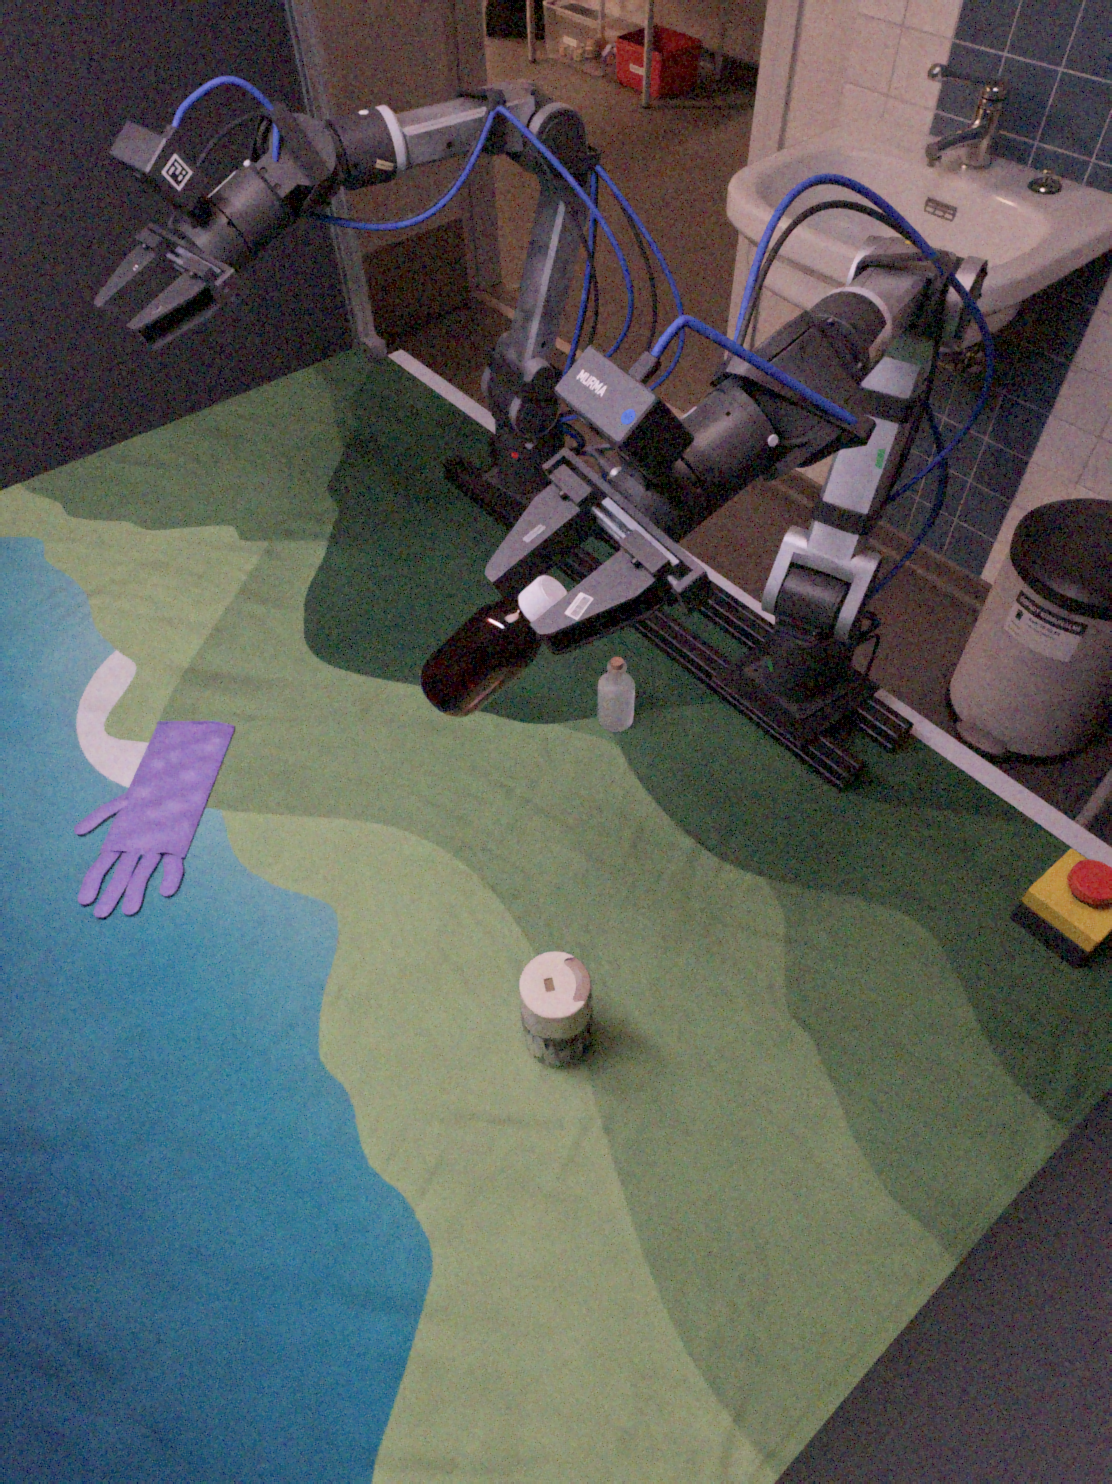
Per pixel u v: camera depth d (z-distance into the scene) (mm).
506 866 954
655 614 1134
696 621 1163
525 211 3506
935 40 1644
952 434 1997
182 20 1172
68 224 1220
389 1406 683
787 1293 719
